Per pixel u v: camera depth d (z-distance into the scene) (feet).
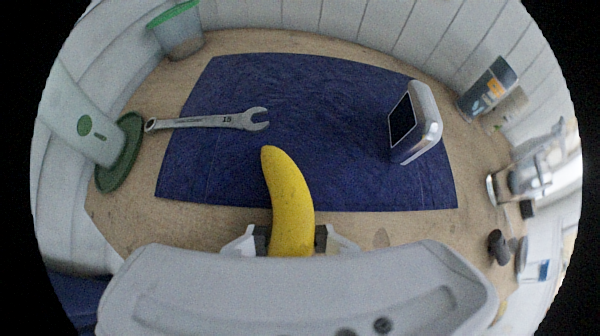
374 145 0.594
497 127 0.676
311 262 0.245
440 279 0.176
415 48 0.763
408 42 0.746
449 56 0.675
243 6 0.718
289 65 0.710
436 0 0.368
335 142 0.582
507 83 0.349
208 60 0.726
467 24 0.377
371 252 0.267
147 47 0.594
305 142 0.570
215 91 0.625
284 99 0.629
